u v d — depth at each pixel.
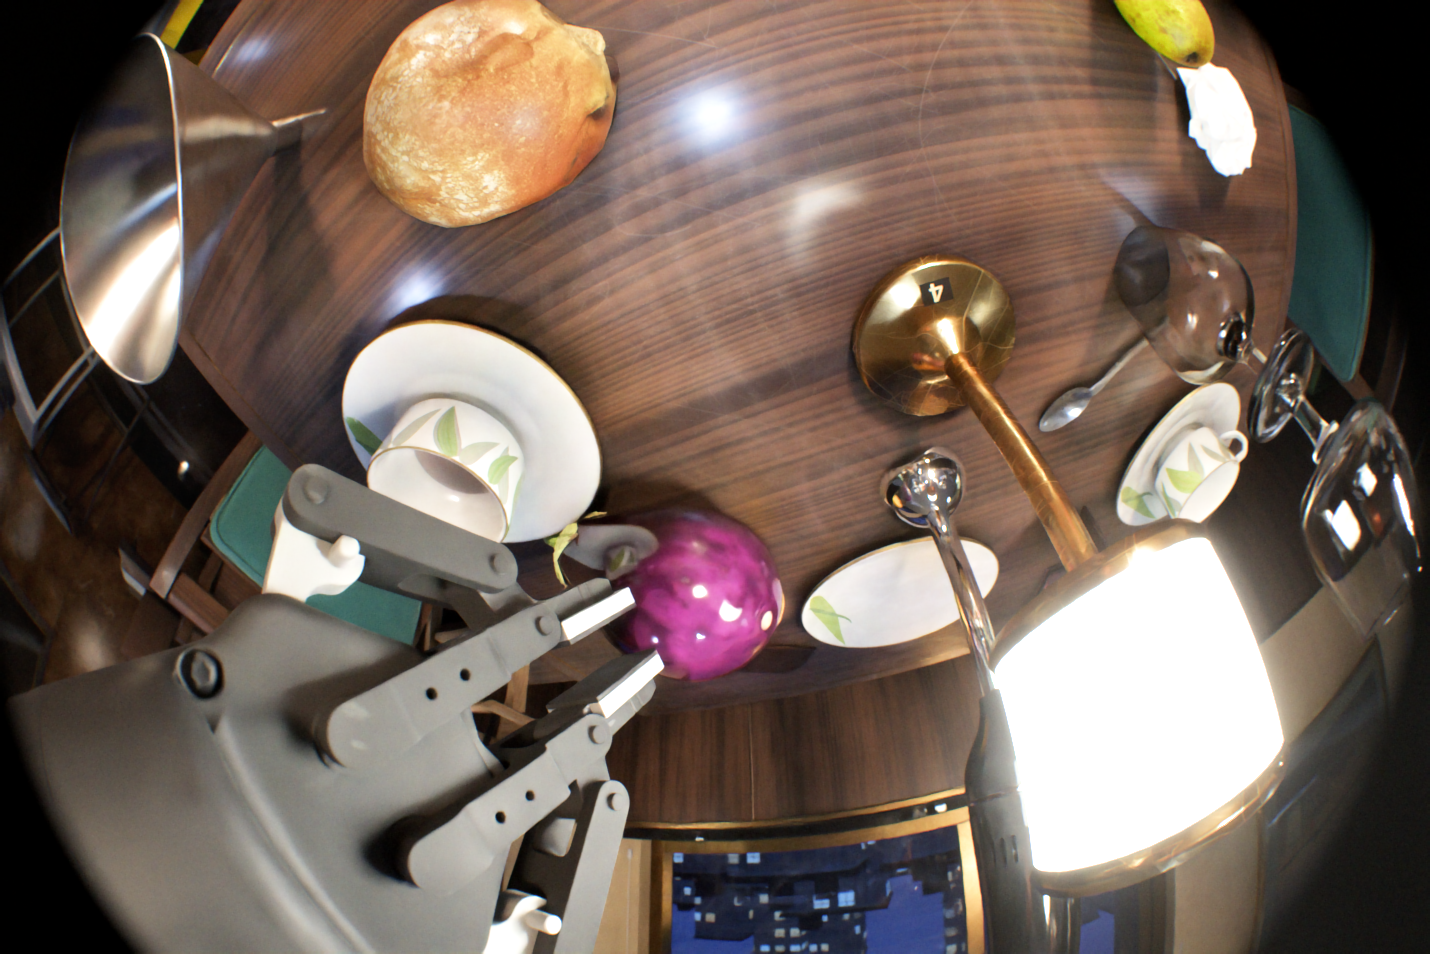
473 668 0.081
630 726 1.204
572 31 0.092
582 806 0.095
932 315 0.187
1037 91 0.105
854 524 0.324
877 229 0.173
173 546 0.264
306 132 0.111
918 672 0.967
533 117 0.102
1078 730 0.068
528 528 0.304
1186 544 0.065
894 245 0.178
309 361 0.212
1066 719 0.072
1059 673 0.079
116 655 0.698
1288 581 0.438
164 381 0.898
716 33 0.112
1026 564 0.372
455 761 0.072
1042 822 0.069
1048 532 0.124
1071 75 0.091
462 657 0.079
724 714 1.119
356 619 0.484
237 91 0.071
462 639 0.089
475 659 0.082
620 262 0.189
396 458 0.229
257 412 0.235
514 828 0.069
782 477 0.290
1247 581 0.552
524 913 0.068
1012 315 0.186
